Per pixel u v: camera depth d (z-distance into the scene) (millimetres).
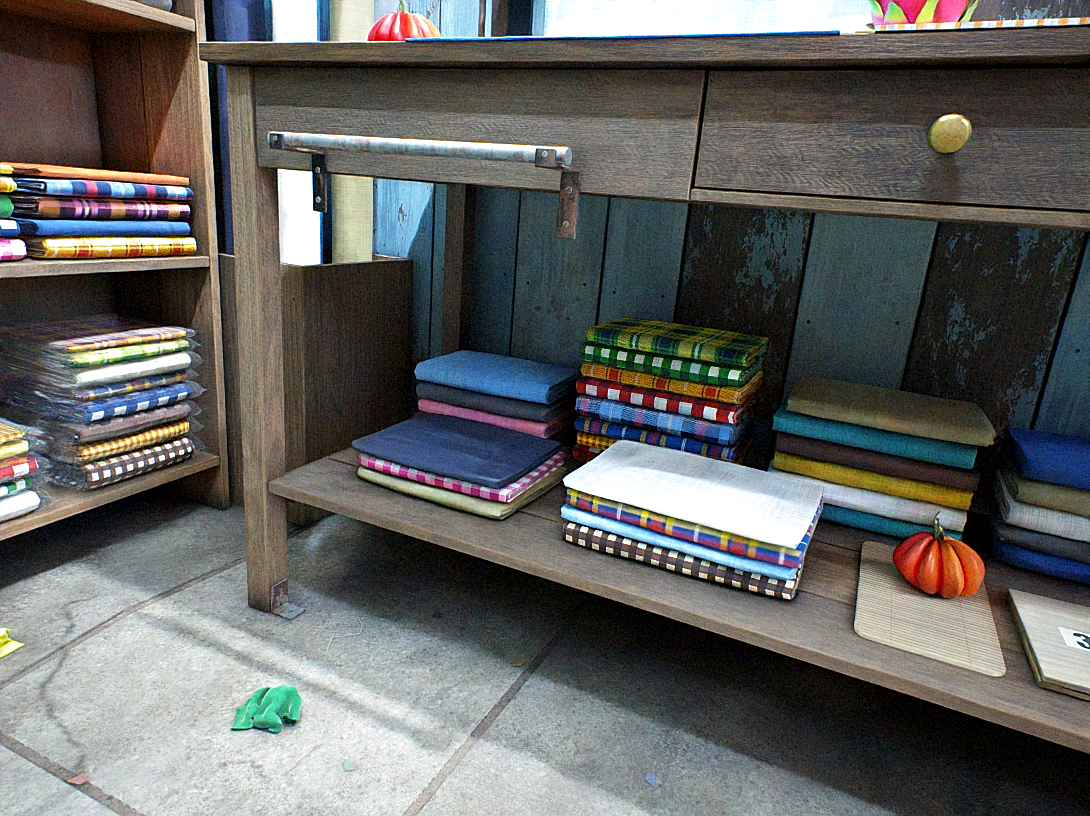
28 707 905
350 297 1400
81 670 975
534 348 1492
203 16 1213
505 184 798
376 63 817
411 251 1573
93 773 815
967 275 1135
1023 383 1135
